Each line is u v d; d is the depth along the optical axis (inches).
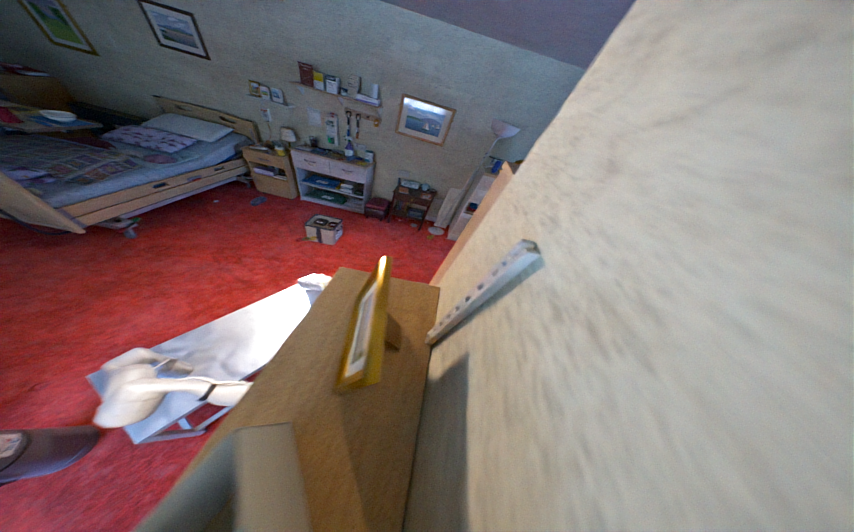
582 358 3.92
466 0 49.57
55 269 63.67
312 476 8.61
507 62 77.16
